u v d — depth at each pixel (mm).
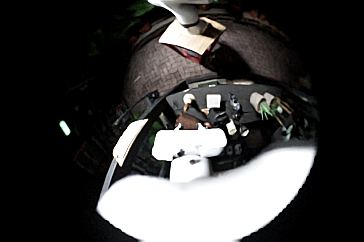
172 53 880
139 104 1771
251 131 1832
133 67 1003
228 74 925
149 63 1005
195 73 1142
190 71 1127
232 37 386
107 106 1134
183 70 1126
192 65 1040
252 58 546
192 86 1232
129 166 146
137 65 989
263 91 297
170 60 989
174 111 576
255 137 2019
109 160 668
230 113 509
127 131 227
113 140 1123
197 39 229
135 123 260
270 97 234
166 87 1392
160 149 149
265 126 1553
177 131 204
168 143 169
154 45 692
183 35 208
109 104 1233
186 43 262
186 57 846
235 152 1629
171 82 1312
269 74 532
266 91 281
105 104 1033
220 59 853
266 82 389
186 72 1149
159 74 1201
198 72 1121
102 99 856
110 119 1160
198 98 479
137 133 192
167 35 199
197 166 94
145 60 935
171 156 149
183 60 984
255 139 2109
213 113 536
